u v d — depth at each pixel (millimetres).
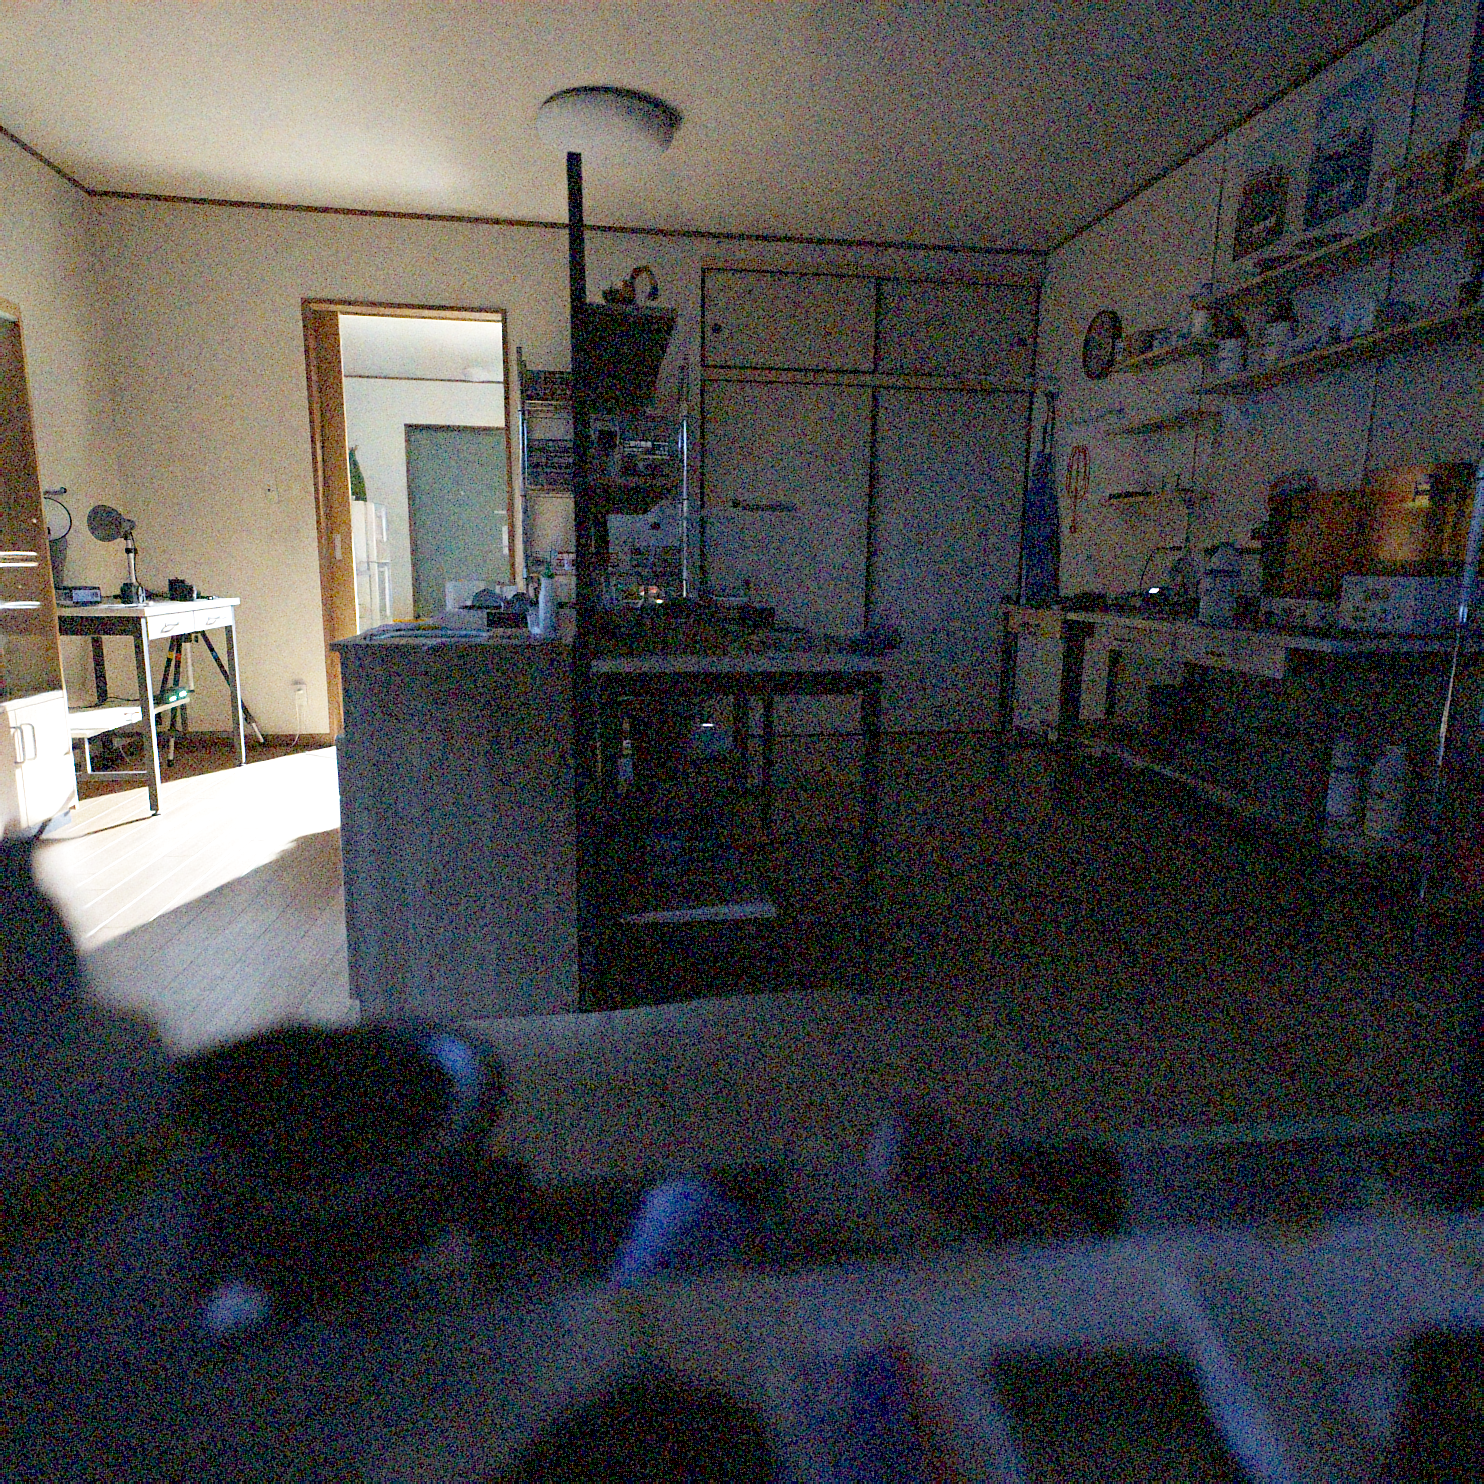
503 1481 175
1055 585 4806
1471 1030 483
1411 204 2519
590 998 2017
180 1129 206
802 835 3343
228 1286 323
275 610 4677
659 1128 1619
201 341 4441
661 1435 190
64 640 4010
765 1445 179
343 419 4690
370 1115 366
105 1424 187
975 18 2824
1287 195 3225
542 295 4602
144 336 4407
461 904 1947
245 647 4687
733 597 3825
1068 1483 234
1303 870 2414
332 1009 2032
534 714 1902
